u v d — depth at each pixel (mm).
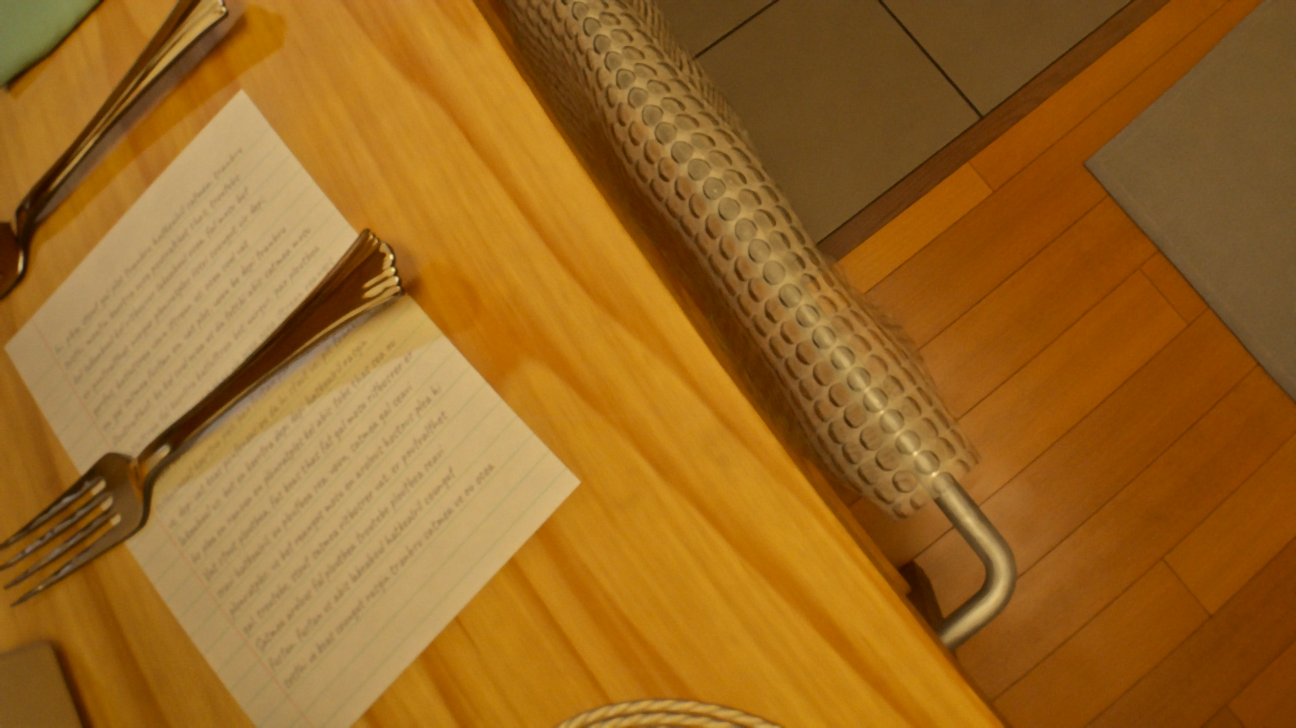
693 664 234
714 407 259
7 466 250
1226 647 957
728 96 1200
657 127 400
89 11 305
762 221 1144
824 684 232
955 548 1008
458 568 242
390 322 267
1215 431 1044
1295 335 1070
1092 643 966
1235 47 1200
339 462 252
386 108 292
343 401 259
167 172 285
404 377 262
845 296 1110
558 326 267
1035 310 1100
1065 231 1132
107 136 290
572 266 273
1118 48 1214
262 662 231
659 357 264
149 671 229
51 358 262
